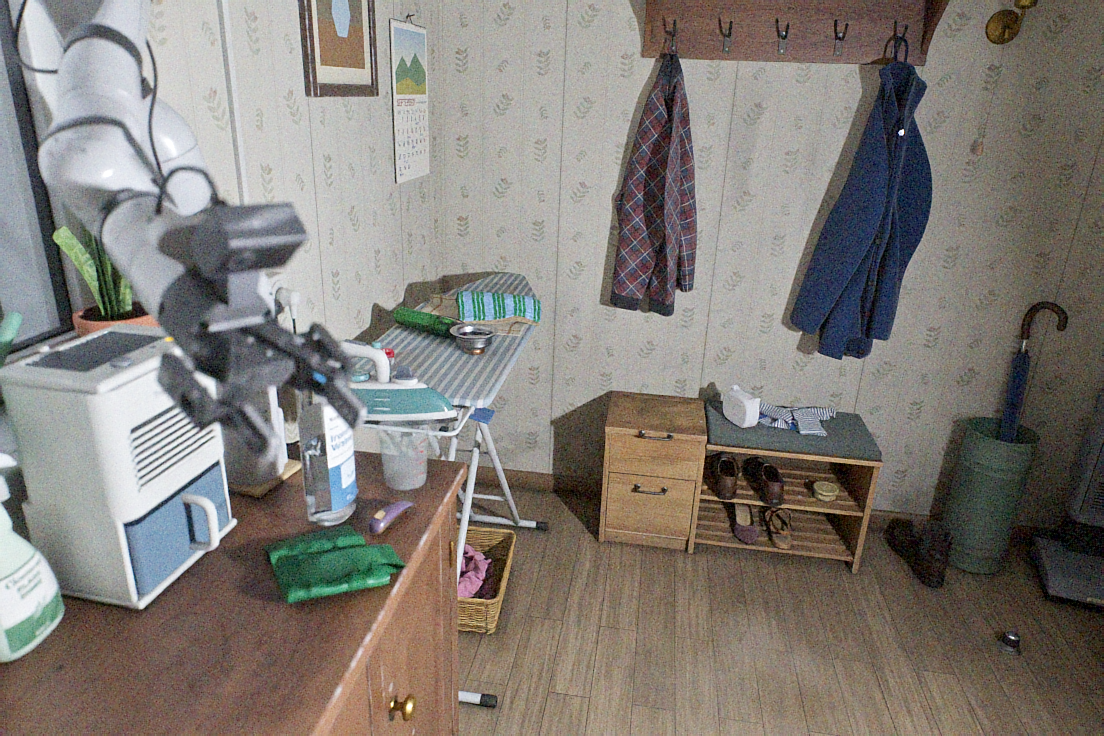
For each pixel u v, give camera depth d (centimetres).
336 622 85.6
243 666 78.8
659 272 237.9
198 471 92.7
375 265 197.3
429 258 243.3
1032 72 210.5
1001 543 238.1
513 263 255.1
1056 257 226.4
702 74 224.6
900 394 249.0
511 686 189.9
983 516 235.3
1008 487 230.2
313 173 158.0
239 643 81.9
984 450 230.3
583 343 261.1
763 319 247.7
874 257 218.9
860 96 219.8
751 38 217.5
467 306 197.4
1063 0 203.4
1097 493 229.1
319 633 83.8
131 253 58.2
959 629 216.2
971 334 238.4
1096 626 219.5
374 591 91.1
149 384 82.6
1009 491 230.7
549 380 268.2
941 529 237.2
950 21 209.4
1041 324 233.9
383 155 196.1
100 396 76.8
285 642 82.3
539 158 241.3
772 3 213.5
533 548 247.2
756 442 228.9
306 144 153.9
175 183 90.8
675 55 218.6
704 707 185.5
